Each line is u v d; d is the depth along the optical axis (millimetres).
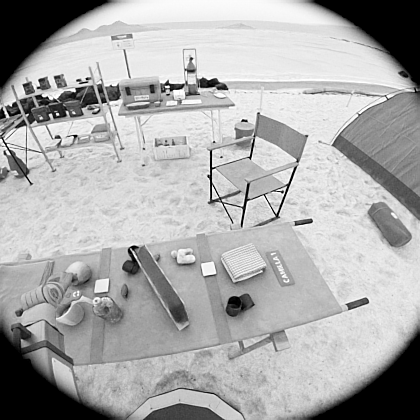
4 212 2041
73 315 773
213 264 1026
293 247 1110
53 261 1036
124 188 2310
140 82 2081
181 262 1017
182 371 1103
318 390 1000
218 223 1927
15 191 2305
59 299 488
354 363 1087
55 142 2468
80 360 709
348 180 2415
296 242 1134
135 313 864
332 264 1604
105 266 1024
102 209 2068
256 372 1096
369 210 1951
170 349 758
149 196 2208
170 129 3448
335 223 1919
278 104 4445
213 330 814
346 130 2782
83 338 777
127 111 2076
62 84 1981
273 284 960
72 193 2257
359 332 1223
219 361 1143
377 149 2370
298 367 1104
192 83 2372
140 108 2125
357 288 1448
